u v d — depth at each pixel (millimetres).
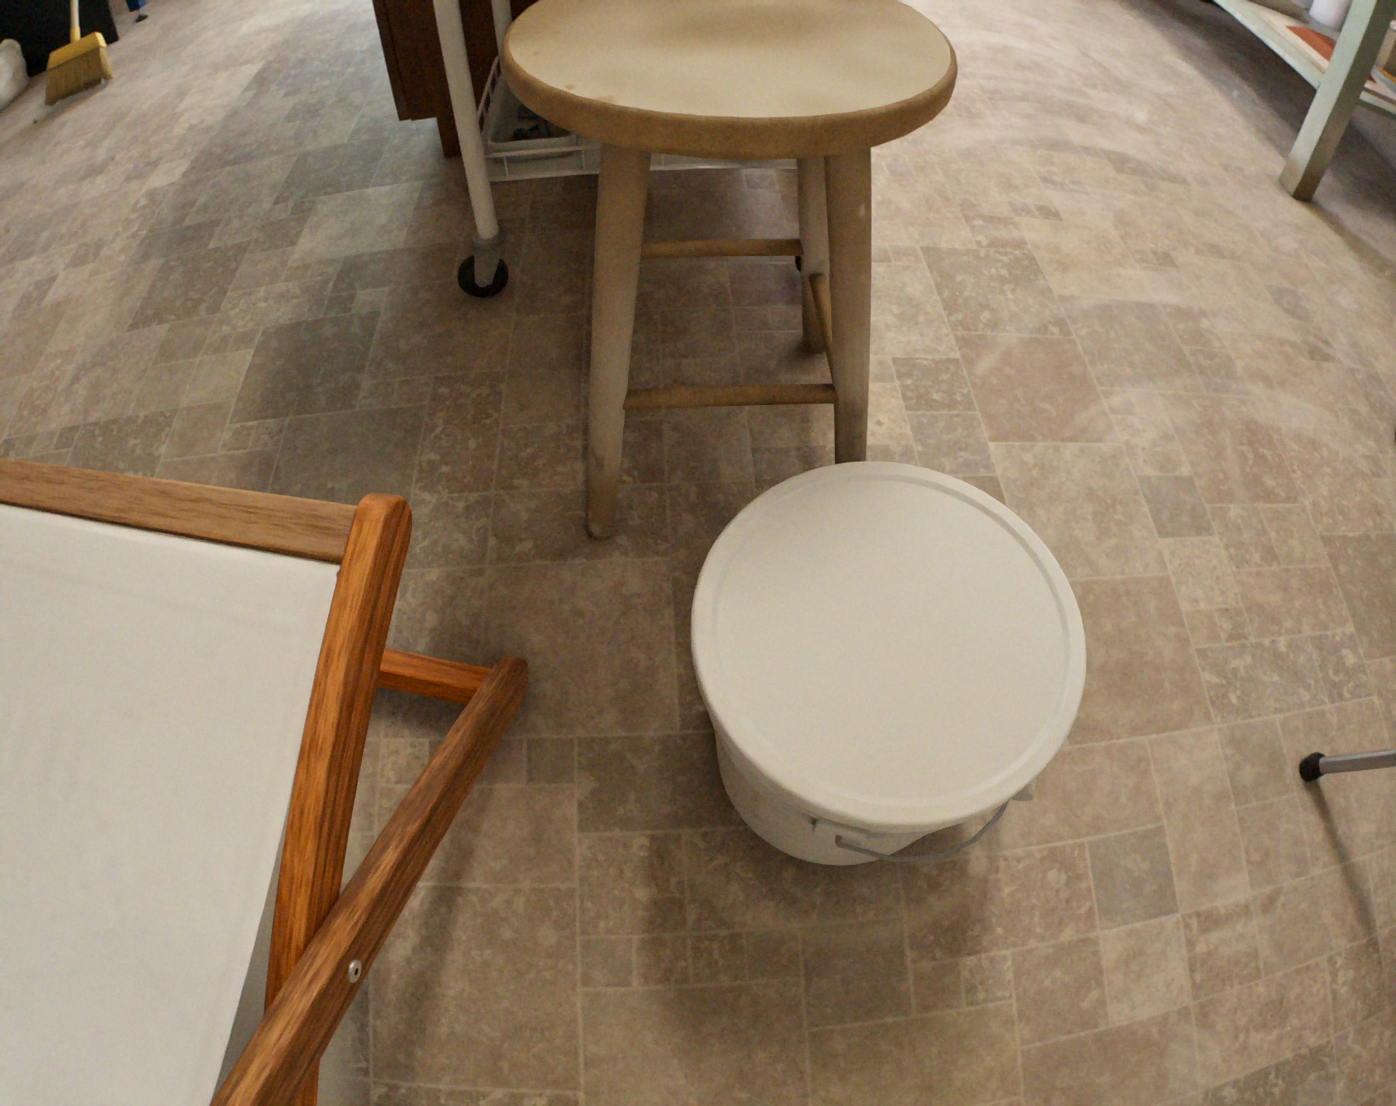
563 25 500
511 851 673
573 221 1088
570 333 972
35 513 500
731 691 492
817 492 564
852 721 483
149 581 473
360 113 1302
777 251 803
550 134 883
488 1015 602
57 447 913
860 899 651
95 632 464
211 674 452
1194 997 584
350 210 1130
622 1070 581
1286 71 1660
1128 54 1524
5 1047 322
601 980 620
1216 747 704
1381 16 830
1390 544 824
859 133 438
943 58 477
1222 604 784
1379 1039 528
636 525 834
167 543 482
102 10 1699
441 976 617
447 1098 564
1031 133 1255
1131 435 899
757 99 434
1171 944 612
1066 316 1001
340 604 453
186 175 1245
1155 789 687
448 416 910
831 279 609
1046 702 486
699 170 1152
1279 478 872
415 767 710
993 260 1054
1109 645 763
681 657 763
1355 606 779
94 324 1039
